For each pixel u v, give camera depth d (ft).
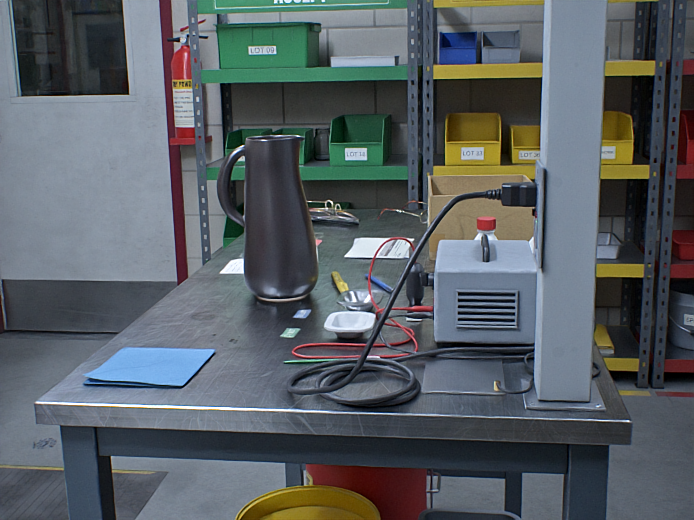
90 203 13.673
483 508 8.475
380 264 5.672
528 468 3.367
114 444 3.579
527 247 4.318
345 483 6.721
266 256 4.769
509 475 7.901
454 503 8.582
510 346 4.028
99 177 13.560
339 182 12.830
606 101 12.091
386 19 12.234
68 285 14.025
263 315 4.600
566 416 3.240
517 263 3.993
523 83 12.182
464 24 12.112
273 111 12.727
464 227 5.681
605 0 3.003
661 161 11.159
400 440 3.410
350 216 7.406
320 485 6.445
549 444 3.334
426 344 4.082
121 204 13.610
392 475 6.716
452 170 11.114
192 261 13.399
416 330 4.293
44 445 10.078
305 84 12.581
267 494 6.346
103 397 3.521
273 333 4.295
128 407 3.438
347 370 3.706
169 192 13.465
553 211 3.184
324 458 3.470
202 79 11.277
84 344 13.677
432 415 3.282
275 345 4.114
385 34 12.281
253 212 4.773
